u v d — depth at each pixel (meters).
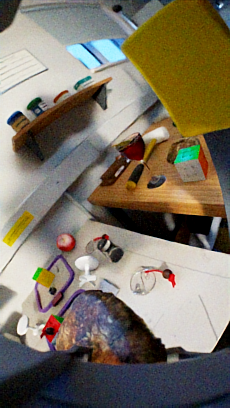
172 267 0.252
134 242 0.371
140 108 0.848
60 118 0.633
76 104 0.640
